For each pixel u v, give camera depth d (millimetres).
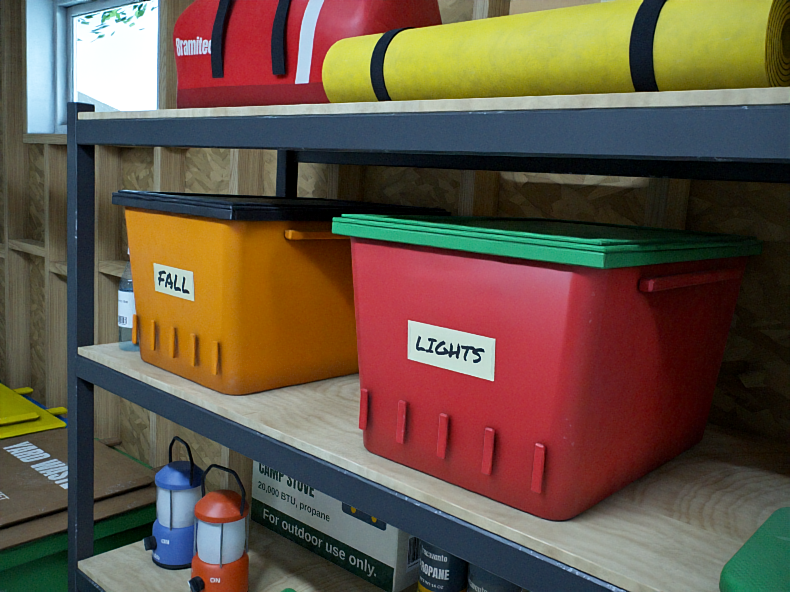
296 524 1702
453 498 889
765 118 615
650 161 1233
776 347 1254
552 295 791
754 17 659
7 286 3243
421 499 906
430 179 1732
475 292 857
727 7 679
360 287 980
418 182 1757
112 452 2209
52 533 1729
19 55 3133
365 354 993
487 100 802
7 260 3223
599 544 795
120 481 1941
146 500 1914
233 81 1298
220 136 1125
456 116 827
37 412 2519
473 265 853
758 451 1131
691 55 702
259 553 1657
